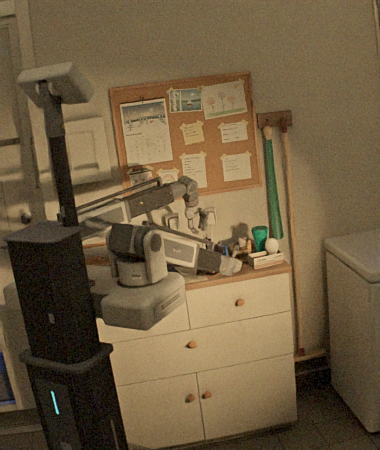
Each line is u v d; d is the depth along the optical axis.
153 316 1.867
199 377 2.761
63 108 2.778
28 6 2.636
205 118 2.881
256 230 2.775
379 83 2.985
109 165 2.798
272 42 2.854
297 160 3.014
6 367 3.140
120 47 2.751
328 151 3.028
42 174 2.822
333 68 2.930
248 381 2.807
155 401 2.757
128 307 1.850
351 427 2.888
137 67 2.786
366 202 3.127
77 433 1.927
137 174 2.894
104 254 2.901
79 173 2.784
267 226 3.071
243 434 2.958
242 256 2.887
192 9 2.759
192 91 2.841
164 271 1.991
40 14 2.654
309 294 3.199
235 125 2.911
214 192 2.968
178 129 2.874
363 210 3.135
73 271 1.836
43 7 2.648
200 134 2.896
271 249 2.717
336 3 2.853
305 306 3.212
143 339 2.673
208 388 2.783
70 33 2.699
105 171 2.801
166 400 2.764
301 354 3.202
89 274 2.142
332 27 2.880
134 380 2.715
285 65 2.891
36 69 1.864
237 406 2.831
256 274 2.662
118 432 2.001
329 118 2.988
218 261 2.338
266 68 2.880
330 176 3.062
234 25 2.807
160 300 1.897
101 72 2.766
